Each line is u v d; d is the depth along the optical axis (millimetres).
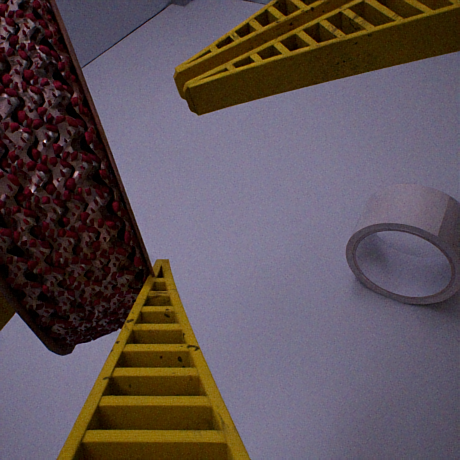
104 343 462
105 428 97
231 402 416
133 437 87
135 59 794
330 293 479
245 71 190
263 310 472
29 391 436
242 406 413
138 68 775
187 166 616
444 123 633
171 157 629
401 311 461
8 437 411
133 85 745
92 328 171
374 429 393
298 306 472
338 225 535
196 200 576
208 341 455
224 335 458
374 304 468
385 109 661
